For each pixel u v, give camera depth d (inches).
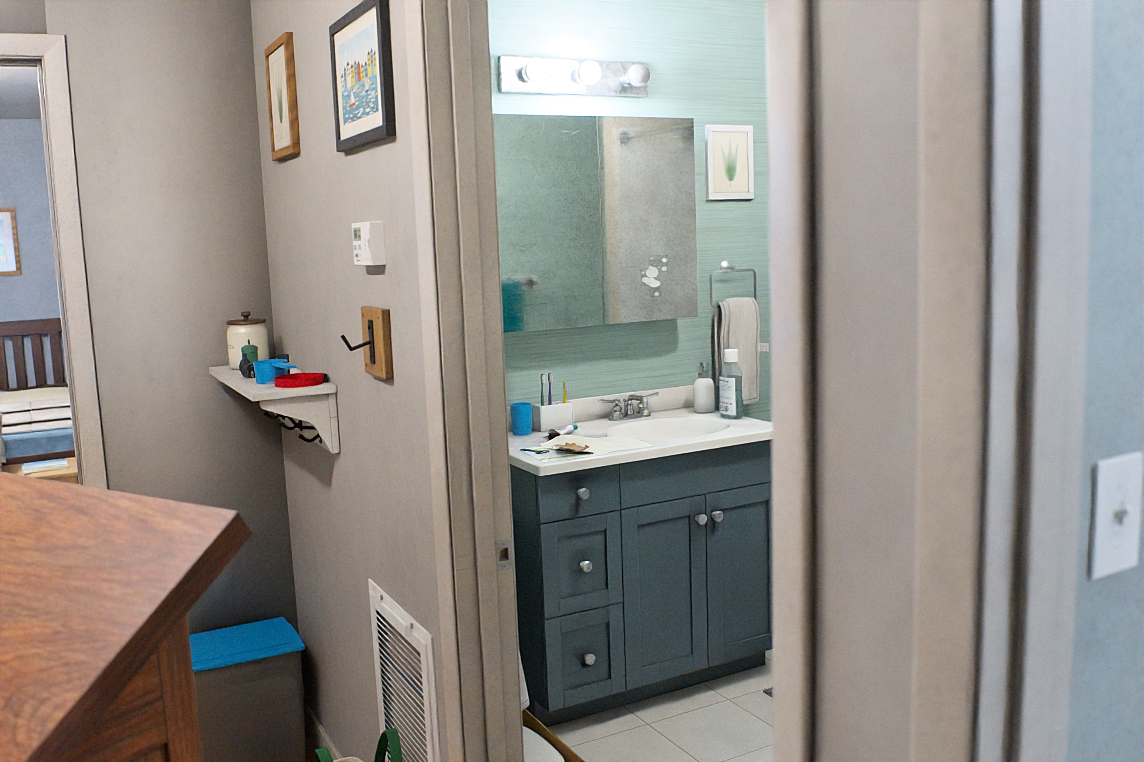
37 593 49.21
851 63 34.01
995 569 31.40
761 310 152.65
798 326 36.94
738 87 146.31
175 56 110.98
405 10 68.99
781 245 37.53
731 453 127.69
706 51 143.11
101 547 50.63
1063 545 32.90
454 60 68.39
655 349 144.60
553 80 131.68
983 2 28.80
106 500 53.98
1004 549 31.50
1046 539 31.76
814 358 37.14
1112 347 36.74
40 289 274.27
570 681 120.69
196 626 118.94
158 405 114.31
